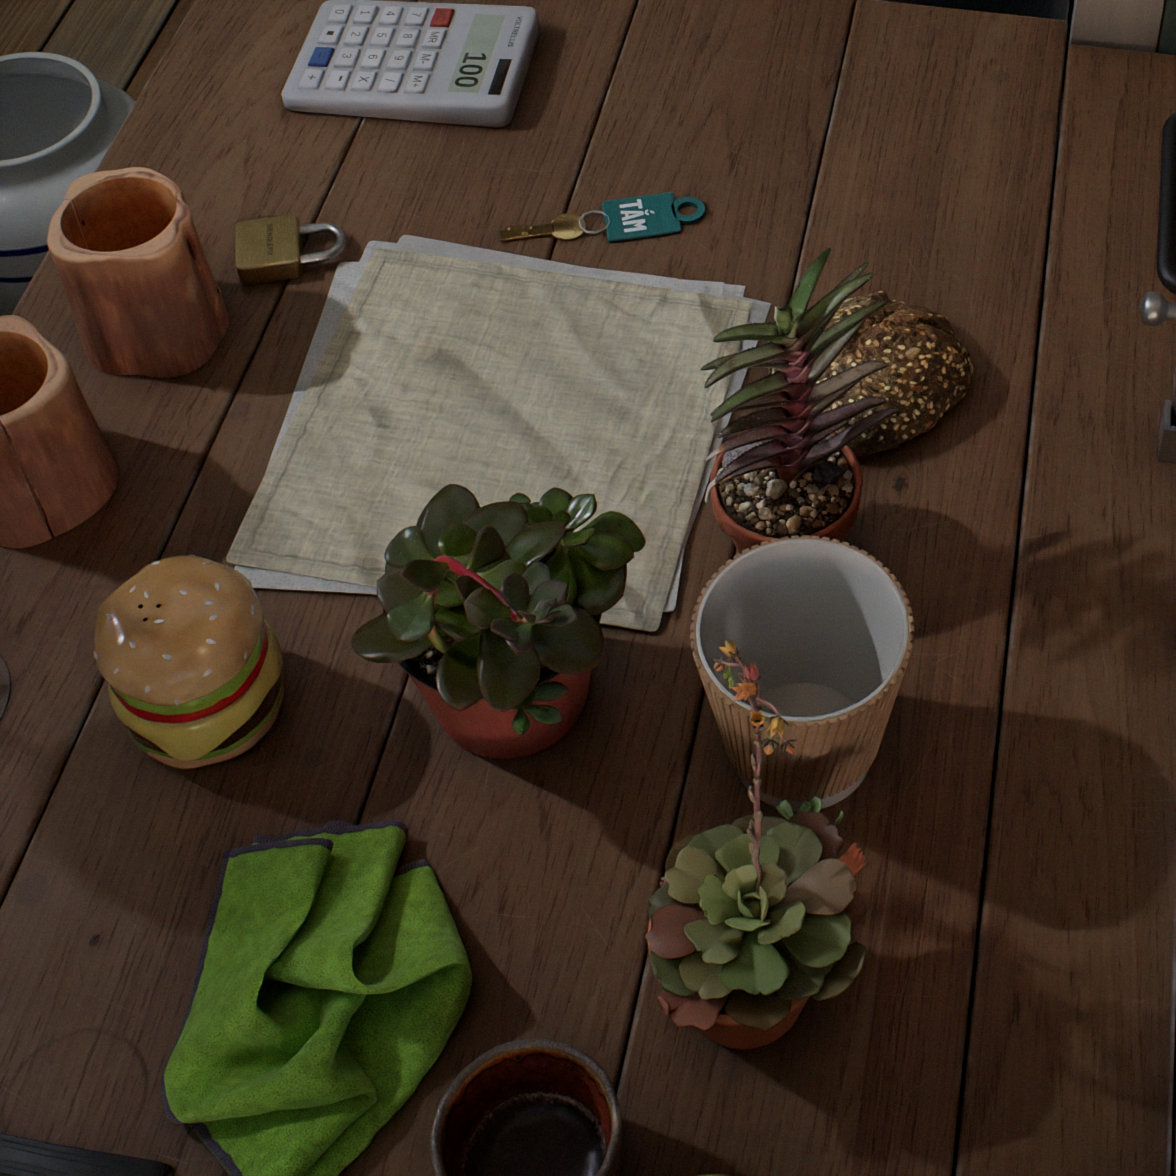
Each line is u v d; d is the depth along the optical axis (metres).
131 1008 0.898
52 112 2.429
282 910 0.911
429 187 1.269
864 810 0.981
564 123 1.316
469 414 1.137
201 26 1.370
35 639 1.029
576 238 1.242
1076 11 1.381
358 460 1.110
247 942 0.903
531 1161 0.848
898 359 1.133
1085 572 1.084
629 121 1.320
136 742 0.974
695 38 1.381
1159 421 1.160
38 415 1.019
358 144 1.294
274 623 1.041
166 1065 0.872
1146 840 0.975
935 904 0.948
